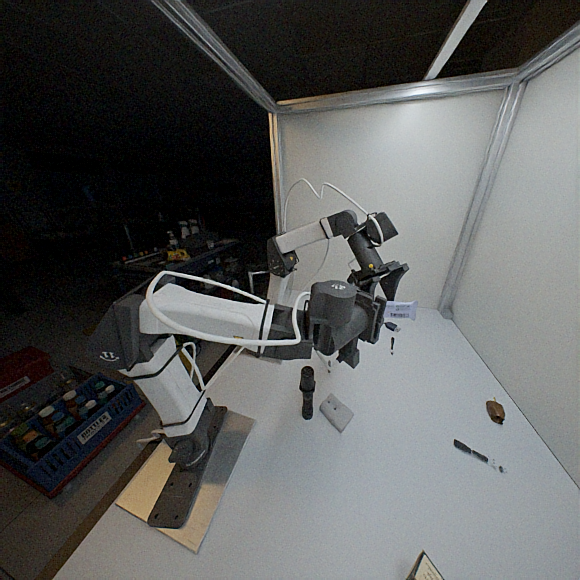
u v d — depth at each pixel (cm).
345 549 31.7
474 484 38.8
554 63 51.4
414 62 179.0
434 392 56.7
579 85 44.8
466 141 71.2
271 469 41.0
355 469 40.9
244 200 798.9
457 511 35.5
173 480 38.2
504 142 65.6
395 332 81.3
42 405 116.0
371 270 42.0
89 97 238.5
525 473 40.2
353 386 58.6
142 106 261.8
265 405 53.4
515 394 53.8
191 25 39.7
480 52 166.7
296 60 175.7
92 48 161.0
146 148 506.3
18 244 391.9
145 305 24.3
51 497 83.7
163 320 19.1
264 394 56.4
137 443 45.9
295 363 66.6
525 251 54.8
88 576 29.6
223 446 44.1
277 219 99.4
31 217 425.0
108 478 97.2
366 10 128.1
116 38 150.5
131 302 23.3
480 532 33.3
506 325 59.0
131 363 25.9
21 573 72.9
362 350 72.0
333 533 33.2
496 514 35.1
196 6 125.5
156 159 664.7
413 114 72.5
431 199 80.8
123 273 140.3
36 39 150.7
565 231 44.9
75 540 32.8
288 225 103.2
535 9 124.2
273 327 26.9
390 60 176.2
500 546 31.9
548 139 51.1
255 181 756.8
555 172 48.5
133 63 178.7
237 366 65.6
